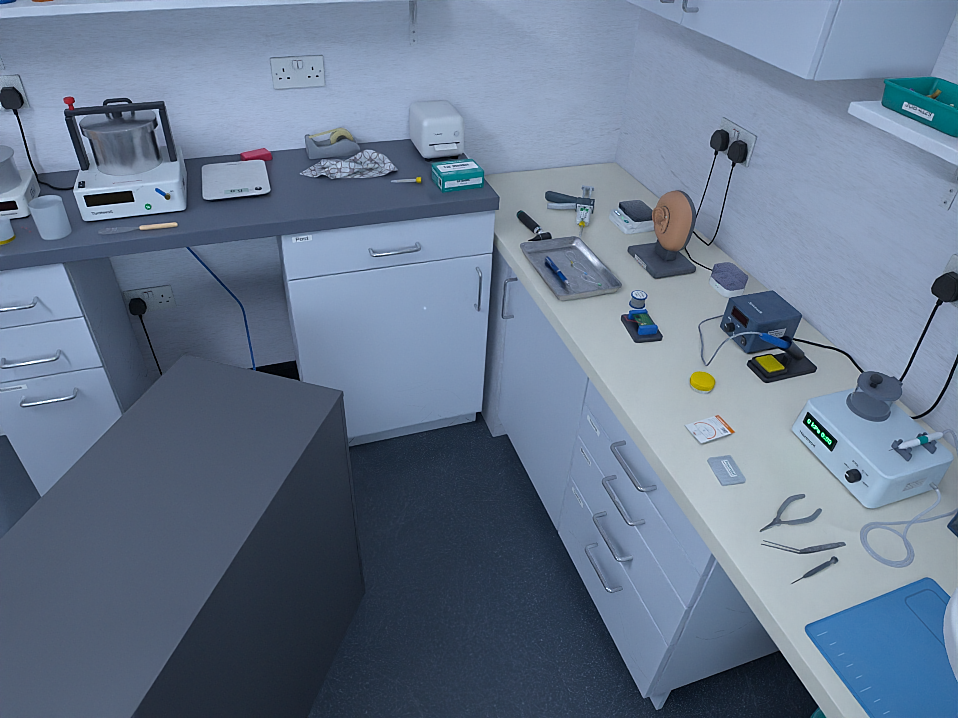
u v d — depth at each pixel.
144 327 2.148
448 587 1.863
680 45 1.903
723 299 1.683
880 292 1.411
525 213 1.951
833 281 1.528
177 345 2.257
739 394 1.398
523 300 1.848
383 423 2.166
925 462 1.145
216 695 1.087
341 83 1.906
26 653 0.913
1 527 1.945
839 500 1.182
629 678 1.679
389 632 1.751
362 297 1.842
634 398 1.375
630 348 1.507
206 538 1.078
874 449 1.166
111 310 1.899
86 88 1.703
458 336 2.041
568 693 1.644
